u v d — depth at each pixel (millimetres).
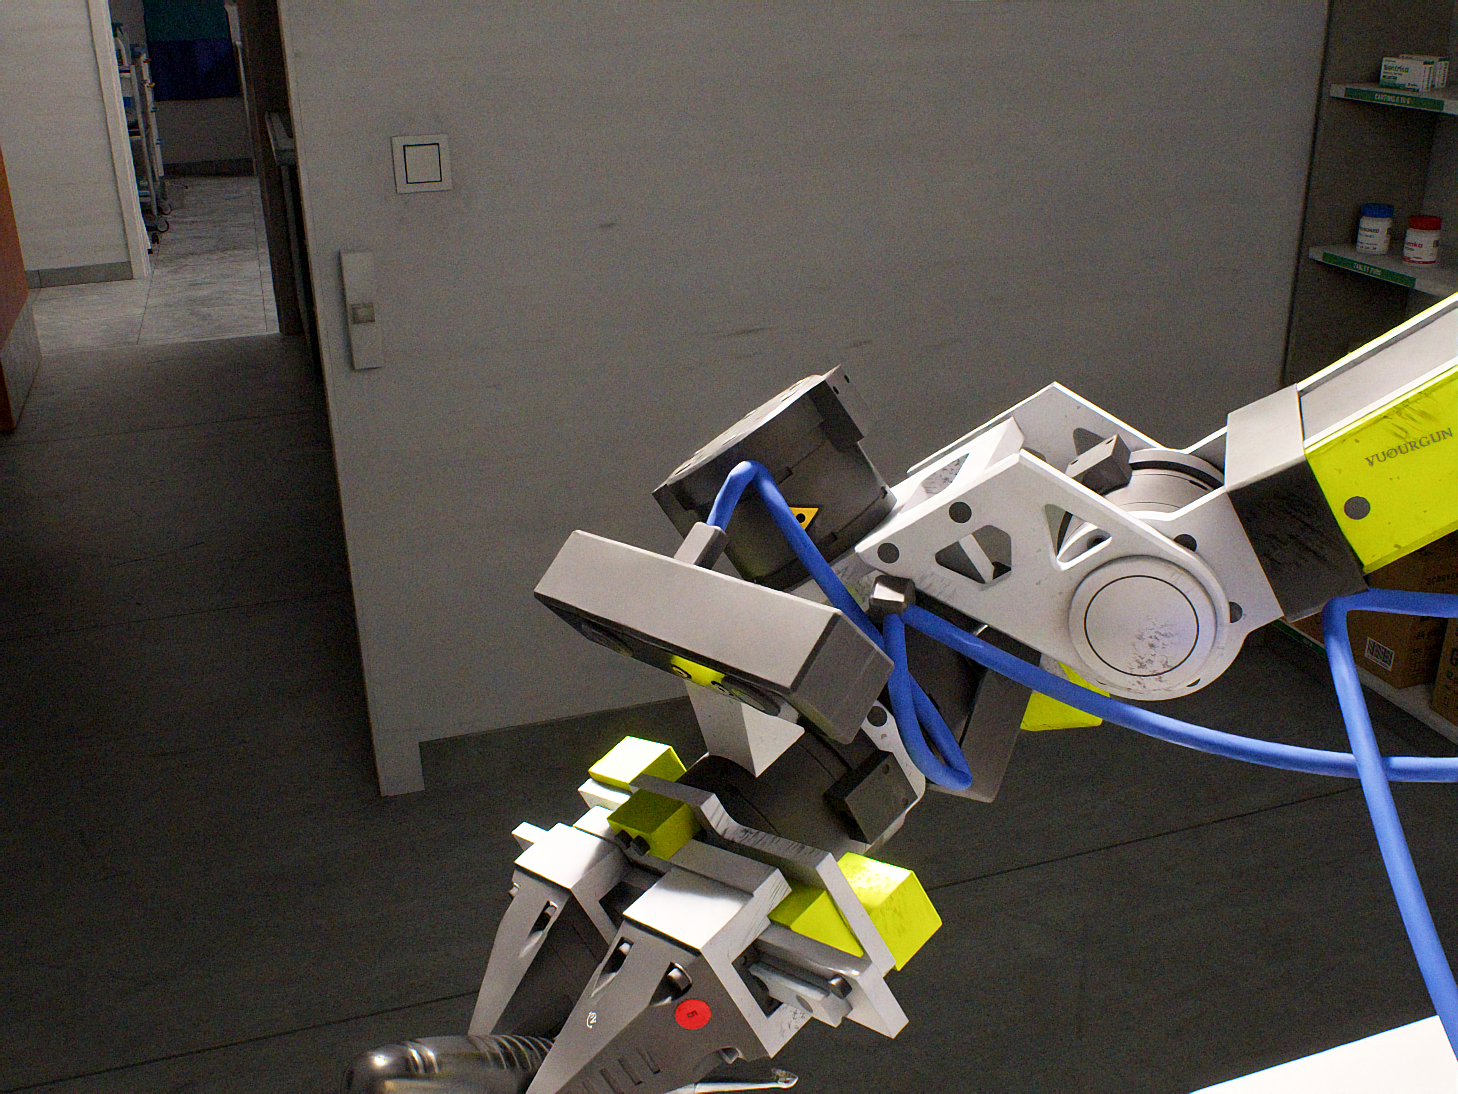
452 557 2392
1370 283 2736
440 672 2465
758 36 2226
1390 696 2617
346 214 2129
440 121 2122
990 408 2622
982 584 420
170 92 9513
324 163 2091
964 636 406
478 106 2131
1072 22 2386
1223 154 2578
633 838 421
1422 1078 630
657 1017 368
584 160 2213
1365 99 2462
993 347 2575
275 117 5068
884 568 423
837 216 2383
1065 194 2505
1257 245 2677
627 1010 371
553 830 468
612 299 2313
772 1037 375
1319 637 2797
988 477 401
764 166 2310
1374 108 2588
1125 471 431
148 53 9448
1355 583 370
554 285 2273
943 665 449
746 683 370
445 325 2241
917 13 2294
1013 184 2465
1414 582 2538
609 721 2605
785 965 365
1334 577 372
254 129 5303
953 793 462
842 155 2345
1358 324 2765
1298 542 375
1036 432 464
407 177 2128
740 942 369
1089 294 2598
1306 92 2585
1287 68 2553
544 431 2361
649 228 2288
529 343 2296
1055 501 396
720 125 2261
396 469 2303
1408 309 2783
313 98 2052
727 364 2421
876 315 2476
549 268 2260
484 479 2358
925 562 417
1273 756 361
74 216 6450
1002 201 2471
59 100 6250
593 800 481
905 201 2412
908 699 412
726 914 370
